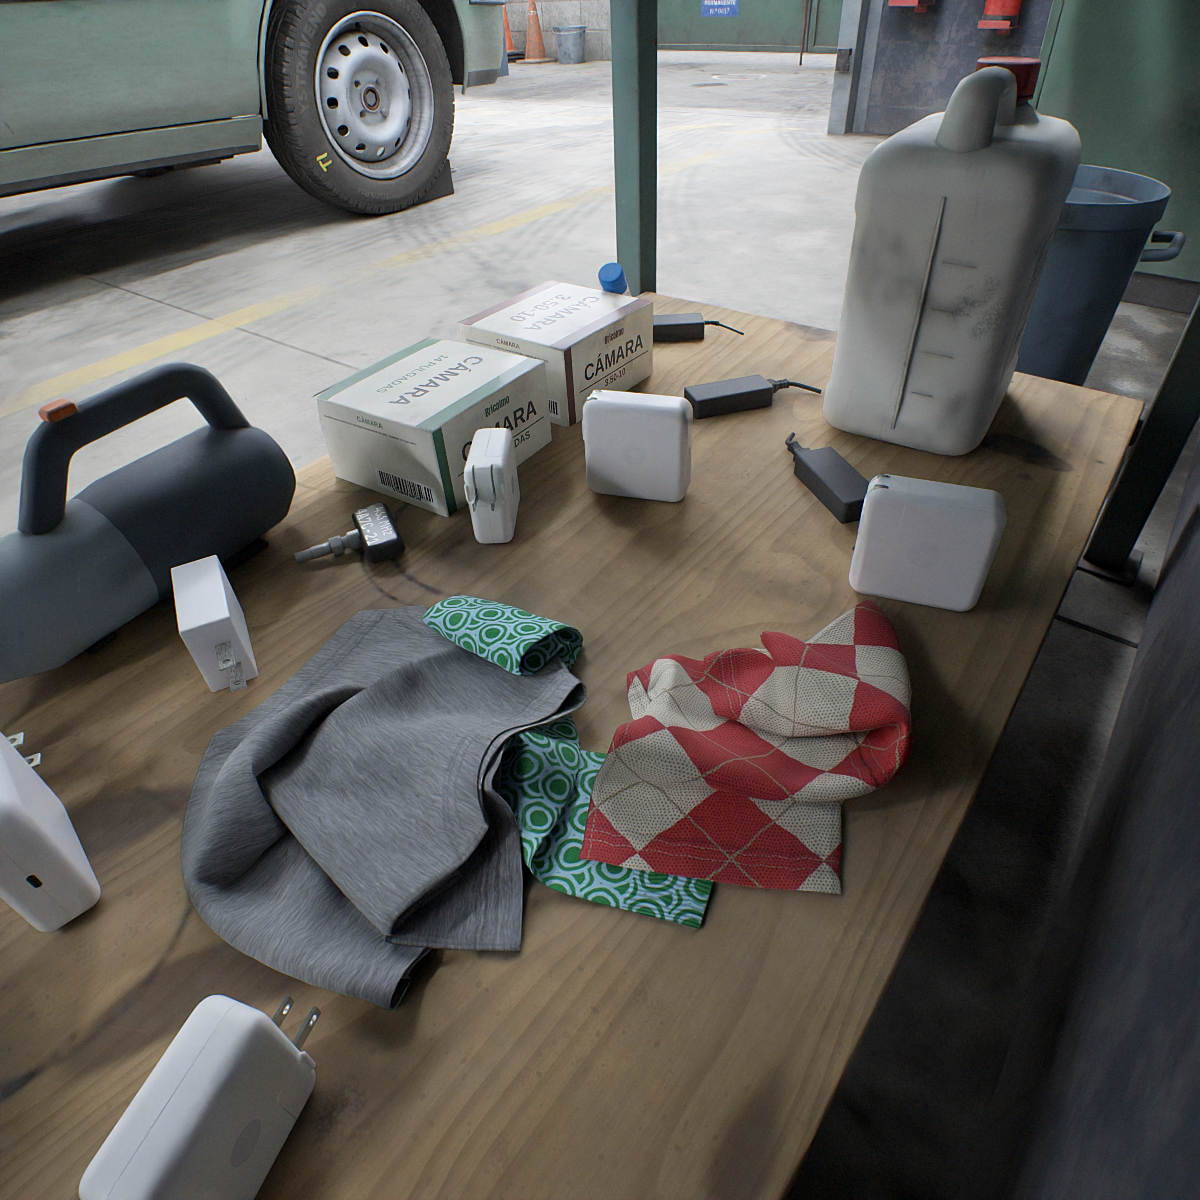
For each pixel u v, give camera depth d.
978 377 0.564
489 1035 0.296
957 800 0.369
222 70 1.631
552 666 0.437
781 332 0.838
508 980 0.312
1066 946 0.426
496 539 0.543
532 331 0.669
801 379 0.742
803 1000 0.301
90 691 0.452
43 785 0.362
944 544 0.443
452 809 0.348
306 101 1.799
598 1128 0.270
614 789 0.373
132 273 1.815
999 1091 0.414
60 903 0.323
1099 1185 0.227
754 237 1.794
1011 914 0.513
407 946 0.320
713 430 0.669
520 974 0.314
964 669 0.436
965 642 0.453
